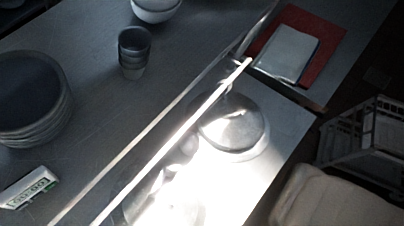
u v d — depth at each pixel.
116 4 0.532
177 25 0.504
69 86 0.400
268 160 0.811
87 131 0.399
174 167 0.799
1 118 0.337
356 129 1.870
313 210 1.253
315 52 0.981
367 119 1.494
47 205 0.349
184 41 0.485
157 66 0.458
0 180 0.365
